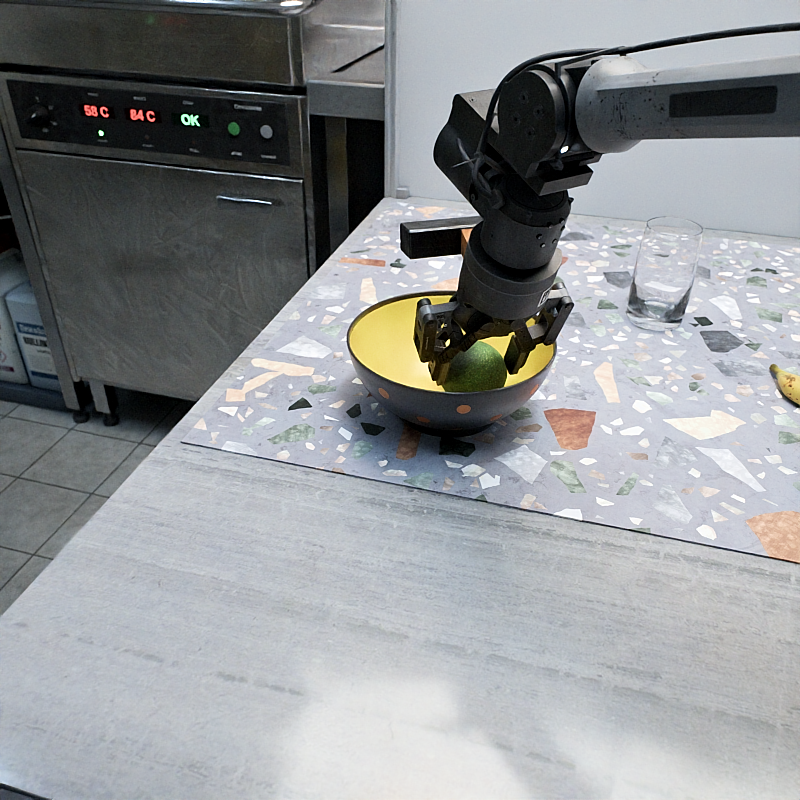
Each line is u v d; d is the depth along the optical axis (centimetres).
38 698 48.5
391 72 117.7
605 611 55.0
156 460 68.8
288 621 53.9
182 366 171.4
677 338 88.7
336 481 66.7
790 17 101.1
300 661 51.1
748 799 43.7
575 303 95.9
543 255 56.0
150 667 50.5
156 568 57.9
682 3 103.6
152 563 58.3
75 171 151.0
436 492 65.6
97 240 158.8
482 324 63.2
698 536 61.3
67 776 44.3
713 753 46.0
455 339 65.6
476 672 50.6
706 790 44.1
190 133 139.3
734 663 51.4
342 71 142.5
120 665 50.6
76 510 167.9
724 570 58.5
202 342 165.9
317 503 64.3
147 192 149.0
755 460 69.7
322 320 91.2
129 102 139.3
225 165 141.3
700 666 51.2
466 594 56.2
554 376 81.3
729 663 51.4
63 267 165.3
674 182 116.5
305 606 55.0
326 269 104.0
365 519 62.7
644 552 60.0
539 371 66.5
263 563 58.5
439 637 52.9
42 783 43.9
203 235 150.8
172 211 149.8
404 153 125.7
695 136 40.4
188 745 46.0
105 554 59.0
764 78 35.8
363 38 152.2
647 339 88.4
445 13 112.5
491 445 71.0
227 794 43.5
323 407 75.8
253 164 139.6
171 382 175.0
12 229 229.9
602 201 121.1
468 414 65.5
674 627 53.9
